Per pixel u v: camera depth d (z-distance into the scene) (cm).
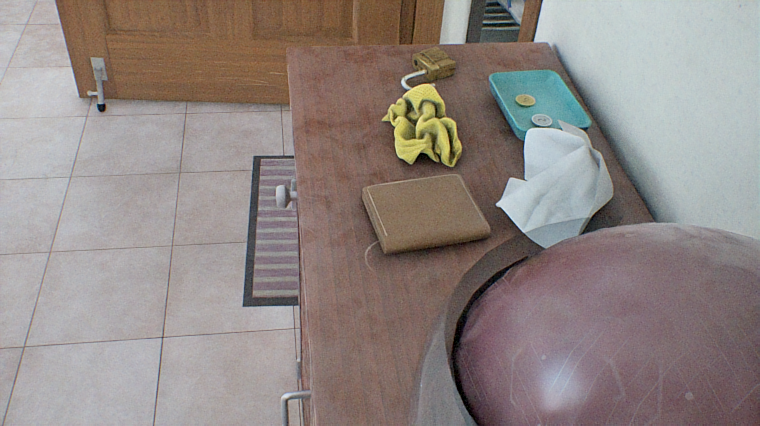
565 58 105.1
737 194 67.4
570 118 92.8
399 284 71.0
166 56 233.3
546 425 37.4
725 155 68.9
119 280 186.7
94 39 228.8
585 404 36.6
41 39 270.9
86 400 160.7
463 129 90.5
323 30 229.4
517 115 92.9
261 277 189.0
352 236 75.6
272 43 231.1
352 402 61.0
